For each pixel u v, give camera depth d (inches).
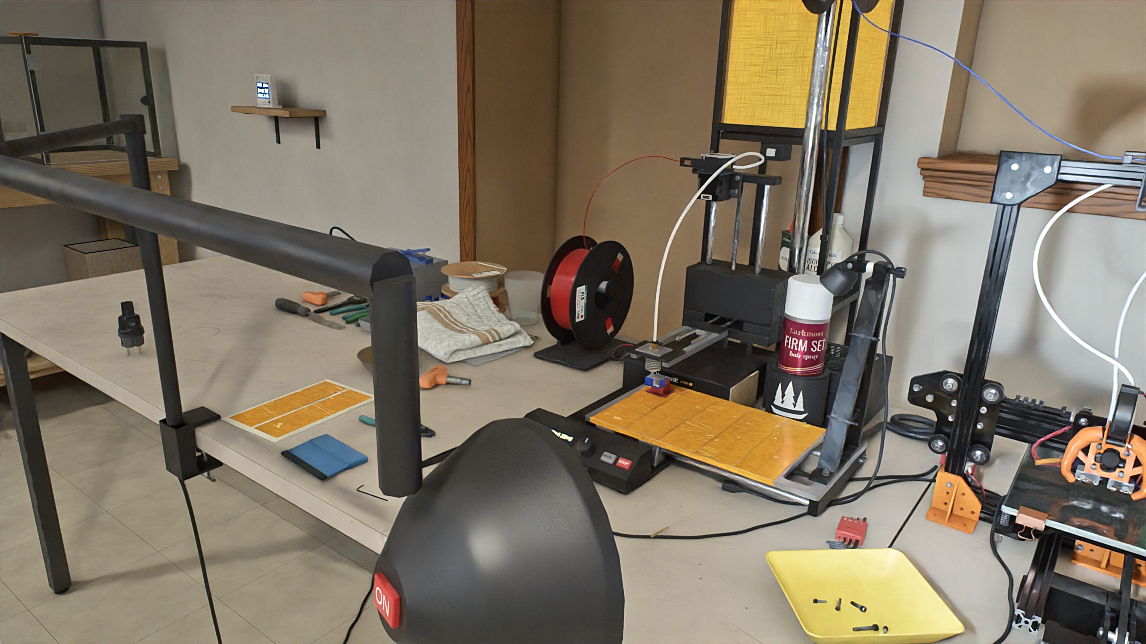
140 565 78.58
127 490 92.24
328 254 7.88
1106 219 48.21
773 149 50.25
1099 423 32.82
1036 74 53.60
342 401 47.13
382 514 35.45
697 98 78.04
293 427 43.55
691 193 80.93
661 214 83.74
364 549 82.25
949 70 51.63
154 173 113.09
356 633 70.00
